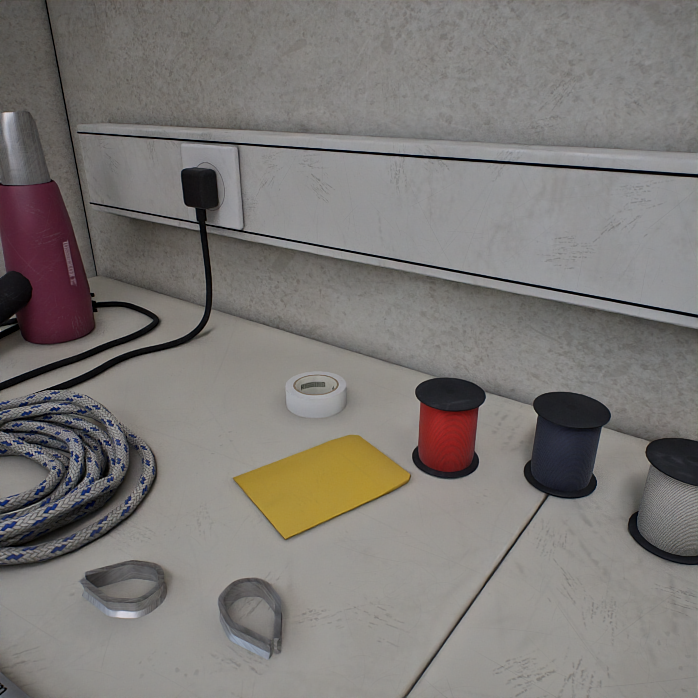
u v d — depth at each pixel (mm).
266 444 484
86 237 916
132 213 752
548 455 417
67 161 864
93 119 811
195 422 516
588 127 442
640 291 415
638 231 403
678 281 399
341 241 562
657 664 298
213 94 660
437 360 596
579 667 297
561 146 451
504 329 539
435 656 304
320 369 613
